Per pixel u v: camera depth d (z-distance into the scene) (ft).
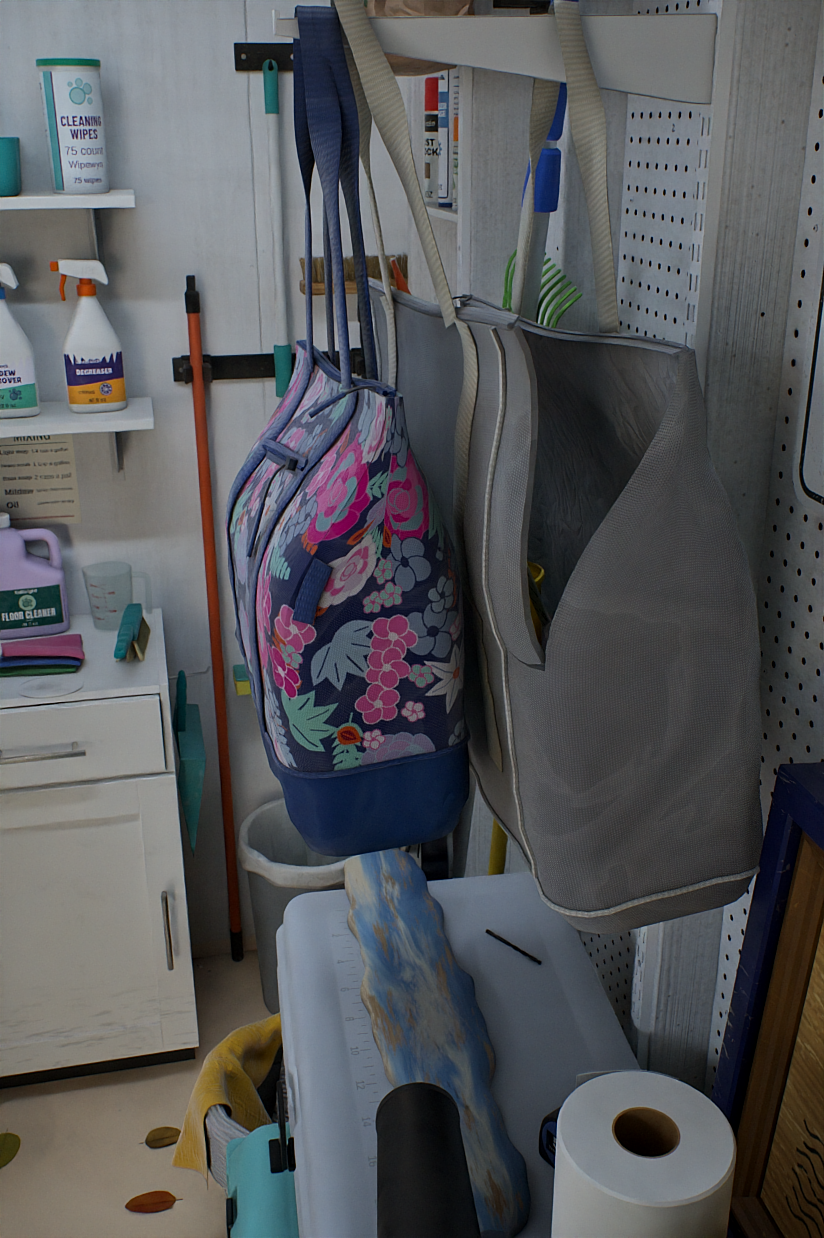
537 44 3.184
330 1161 3.872
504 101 5.740
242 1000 8.986
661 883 3.060
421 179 7.076
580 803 2.924
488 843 7.247
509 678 2.981
